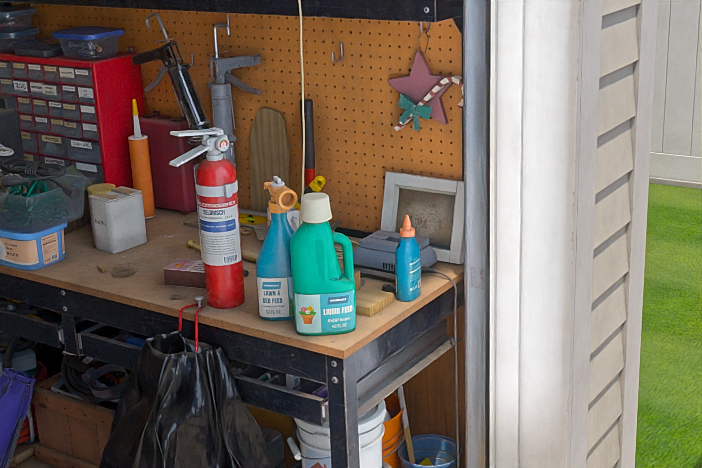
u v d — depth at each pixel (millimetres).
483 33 2044
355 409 2039
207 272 2158
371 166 2487
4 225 2465
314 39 2476
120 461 2154
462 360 2578
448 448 2595
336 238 1995
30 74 2823
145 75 2811
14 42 2940
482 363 2263
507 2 1952
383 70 2394
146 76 2810
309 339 2011
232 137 2122
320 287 1991
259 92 2570
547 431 2182
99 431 2707
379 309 2127
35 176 2402
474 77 2082
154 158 2789
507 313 2141
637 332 2445
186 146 2738
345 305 2009
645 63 2223
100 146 2738
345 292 2001
